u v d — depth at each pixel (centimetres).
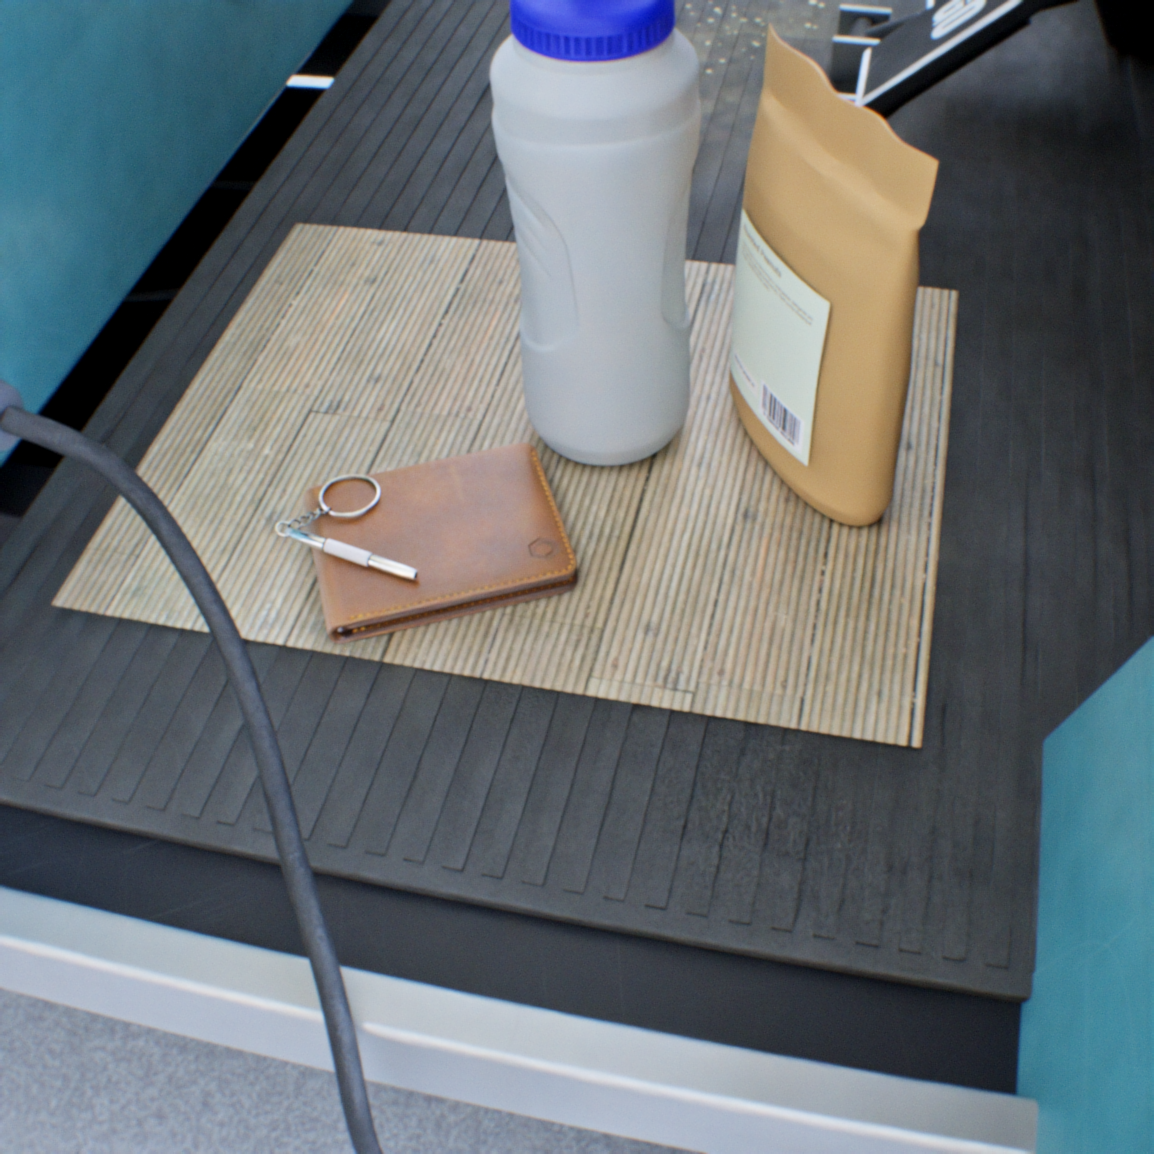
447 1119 77.8
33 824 57.6
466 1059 49.2
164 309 95.9
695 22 102.3
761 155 61.1
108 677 61.9
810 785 56.4
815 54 98.2
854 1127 46.4
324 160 91.3
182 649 63.0
